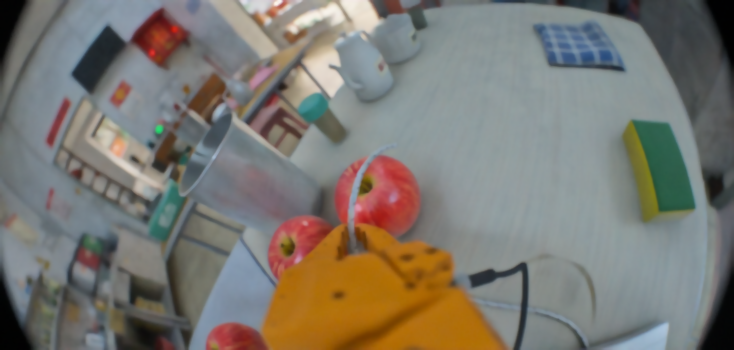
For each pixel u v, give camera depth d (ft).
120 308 2.622
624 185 0.367
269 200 0.690
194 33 6.041
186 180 0.645
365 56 0.933
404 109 0.976
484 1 3.483
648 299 0.178
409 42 1.105
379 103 1.085
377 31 1.082
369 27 8.187
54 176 2.425
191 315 4.372
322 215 0.879
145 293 4.206
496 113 0.733
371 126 1.019
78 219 3.461
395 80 1.129
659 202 0.221
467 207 0.623
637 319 0.176
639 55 0.423
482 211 0.593
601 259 0.337
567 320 0.310
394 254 0.248
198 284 4.887
